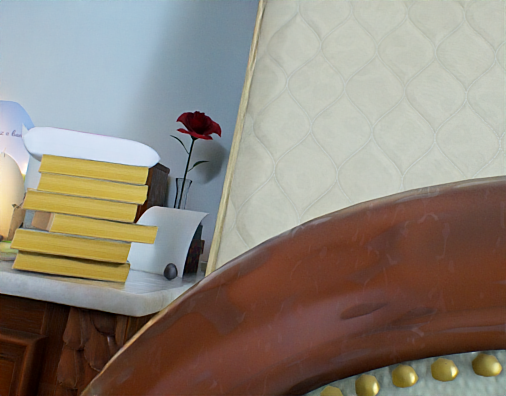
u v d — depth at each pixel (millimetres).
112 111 1056
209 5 1056
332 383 167
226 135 1005
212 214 985
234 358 176
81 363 452
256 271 184
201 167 1003
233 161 622
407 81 640
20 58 1114
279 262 182
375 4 693
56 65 1096
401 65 649
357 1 700
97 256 478
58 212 486
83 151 552
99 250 479
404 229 171
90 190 506
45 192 484
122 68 1068
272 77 663
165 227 713
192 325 183
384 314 168
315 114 632
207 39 1044
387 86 639
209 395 177
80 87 1078
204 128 867
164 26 1066
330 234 181
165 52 1056
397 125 612
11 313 484
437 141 601
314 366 168
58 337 472
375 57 660
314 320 172
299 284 176
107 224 506
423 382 149
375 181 580
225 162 996
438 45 657
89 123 1061
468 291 161
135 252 689
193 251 777
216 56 1035
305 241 183
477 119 609
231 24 1040
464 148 593
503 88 621
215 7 1052
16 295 440
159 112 1037
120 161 568
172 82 1043
